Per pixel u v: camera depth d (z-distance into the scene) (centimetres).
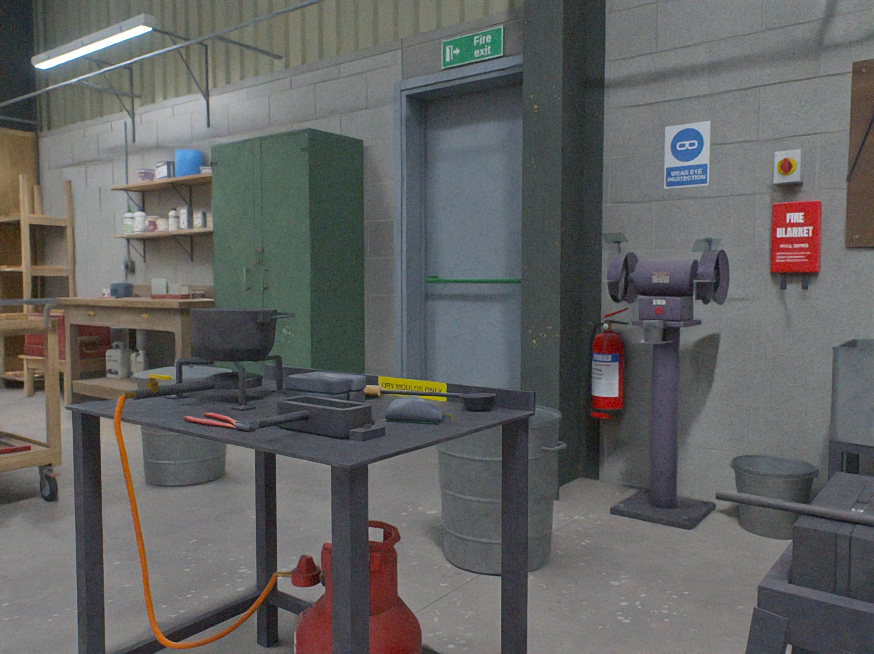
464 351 426.9
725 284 295.8
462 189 422.1
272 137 426.6
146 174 563.6
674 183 330.6
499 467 237.9
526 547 148.4
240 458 404.1
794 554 85.0
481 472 239.3
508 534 146.9
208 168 515.9
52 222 648.5
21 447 327.7
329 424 122.3
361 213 443.8
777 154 297.5
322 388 151.4
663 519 293.2
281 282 427.1
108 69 519.1
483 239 415.0
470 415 142.9
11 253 682.3
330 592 140.3
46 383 325.3
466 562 245.6
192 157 526.1
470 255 421.0
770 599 84.0
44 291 699.9
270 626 196.2
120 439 141.2
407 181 426.4
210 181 531.2
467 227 421.3
